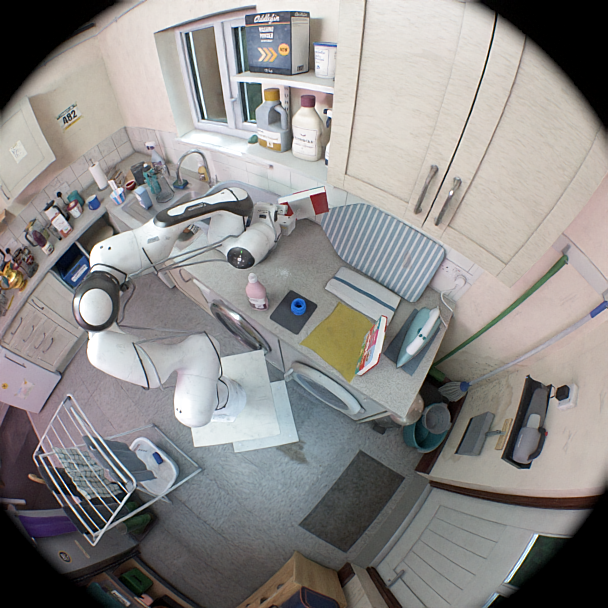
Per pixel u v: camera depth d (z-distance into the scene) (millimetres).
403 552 1088
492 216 460
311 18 470
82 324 371
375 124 478
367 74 382
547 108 198
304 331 1047
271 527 1351
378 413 1235
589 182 219
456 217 533
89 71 934
